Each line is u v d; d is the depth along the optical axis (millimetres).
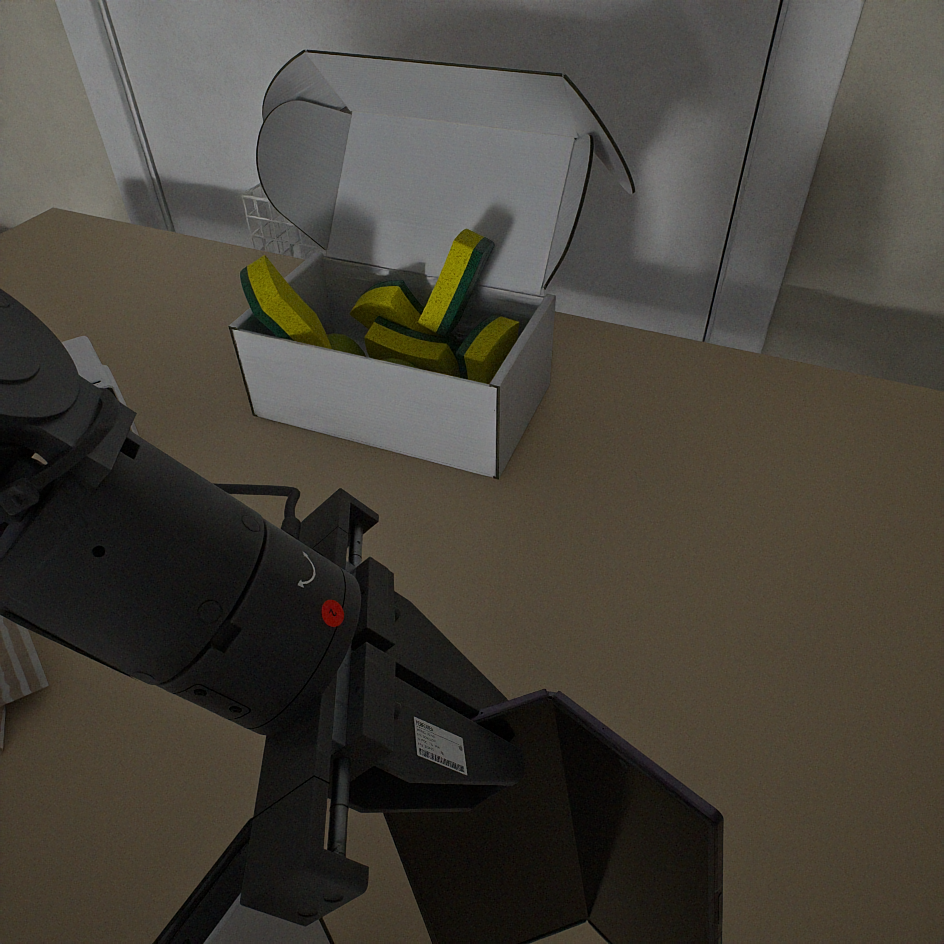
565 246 602
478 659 513
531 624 533
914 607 538
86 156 1214
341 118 715
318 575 226
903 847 419
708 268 926
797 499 620
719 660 509
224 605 201
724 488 631
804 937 387
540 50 843
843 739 466
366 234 724
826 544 583
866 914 395
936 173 764
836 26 707
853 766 453
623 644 519
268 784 211
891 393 722
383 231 719
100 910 402
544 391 726
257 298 611
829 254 855
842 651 512
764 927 391
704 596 548
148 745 471
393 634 253
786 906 398
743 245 871
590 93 851
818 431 683
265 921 273
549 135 664
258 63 992
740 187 848
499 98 627
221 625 205
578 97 572
